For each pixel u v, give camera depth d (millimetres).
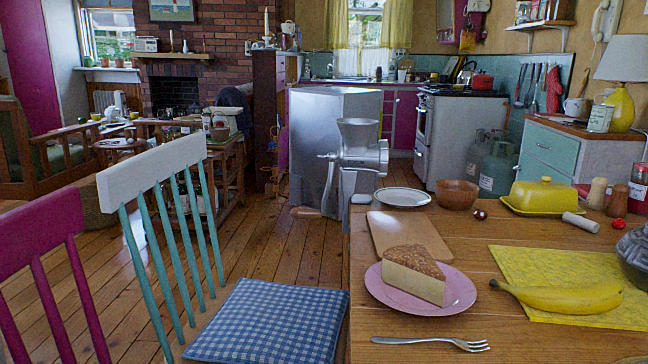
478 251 739
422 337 508
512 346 496
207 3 4356
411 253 599
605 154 1648
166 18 4413
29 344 1548
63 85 4634
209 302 1065
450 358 473
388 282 610
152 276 2037
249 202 3084
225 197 2571
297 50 4367
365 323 532
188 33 4457
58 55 4537
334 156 937
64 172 2659
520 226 855
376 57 4798
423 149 3452
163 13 4396
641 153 1640
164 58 4550
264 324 940
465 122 3191
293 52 3874
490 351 486
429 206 957
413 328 524
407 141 4458
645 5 1736
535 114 2129
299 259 2242
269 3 4324
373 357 472
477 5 3634
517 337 512
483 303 582
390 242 743
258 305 1012
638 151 1638
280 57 3188
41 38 4394
